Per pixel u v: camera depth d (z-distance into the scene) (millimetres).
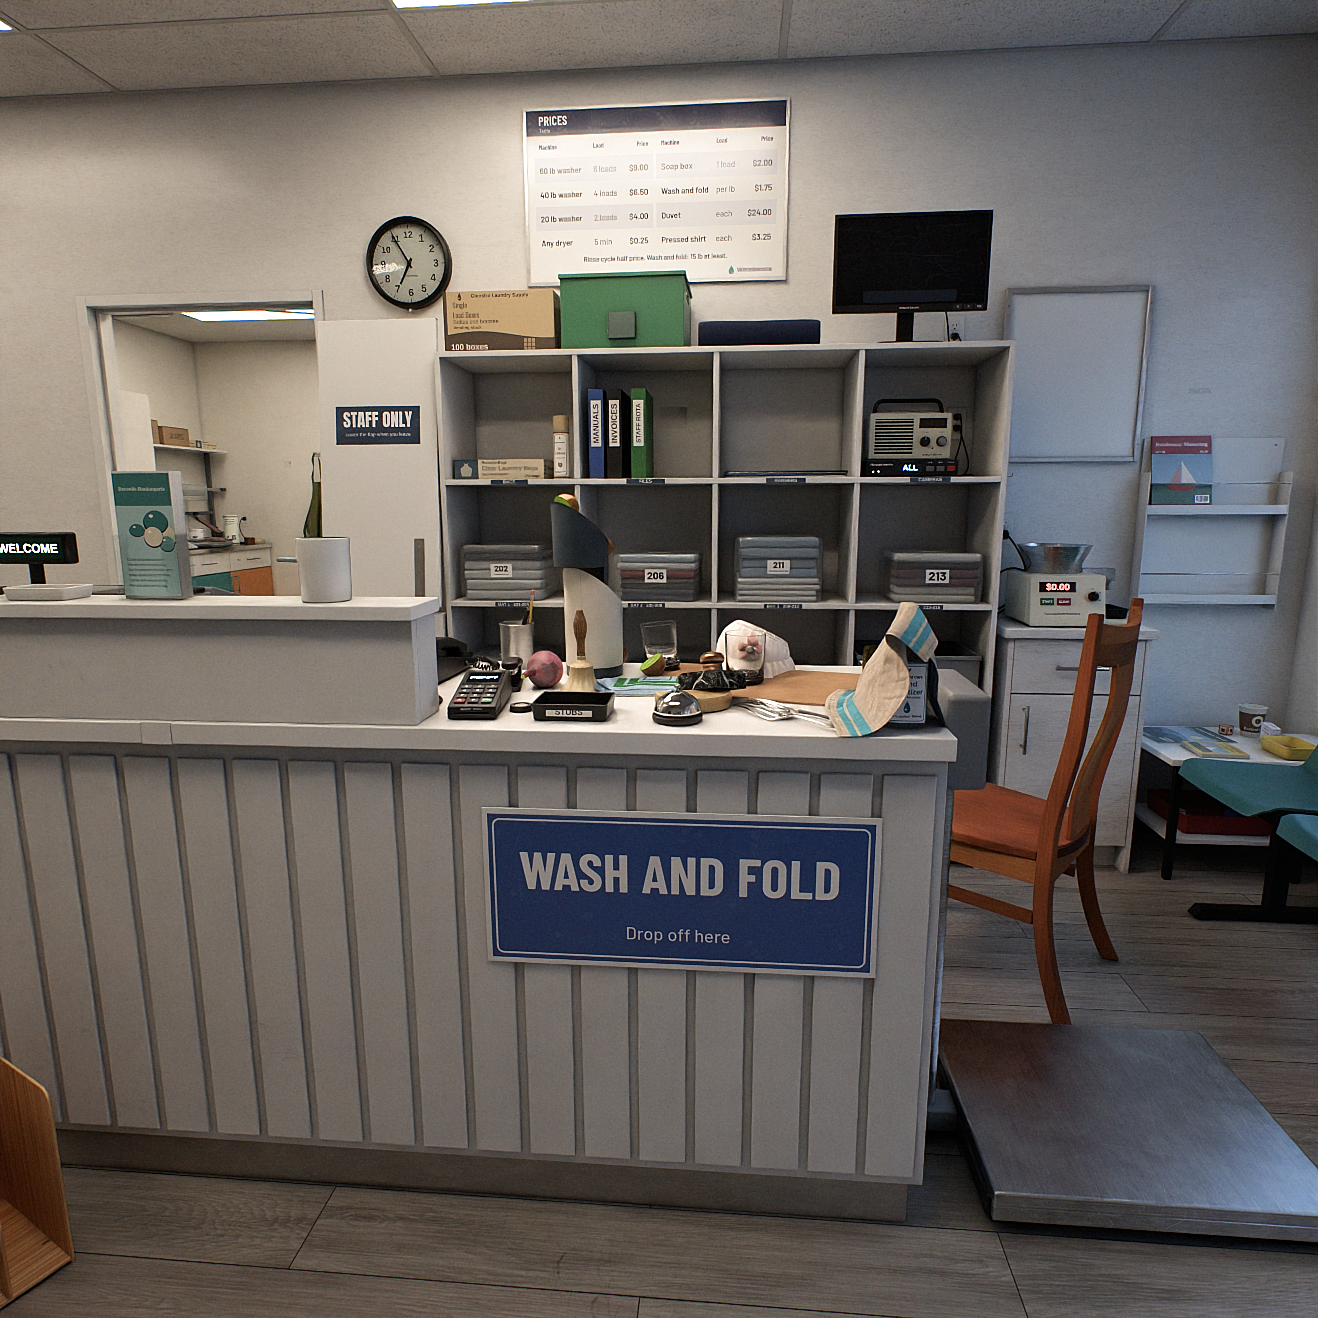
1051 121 2905
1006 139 2927
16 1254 1460
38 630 1426
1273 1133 1626
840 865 1380
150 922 1519
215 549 7377
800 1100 1478
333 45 2826
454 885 1454
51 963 1553
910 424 2834
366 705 1399
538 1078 1507
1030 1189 1496
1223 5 2615
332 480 2951
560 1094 1509
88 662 1429
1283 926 2590
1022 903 2744
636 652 3354
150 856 1495
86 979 1553
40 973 1564
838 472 2853
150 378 7434
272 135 3137
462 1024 1506
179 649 1410
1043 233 2970
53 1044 1595
